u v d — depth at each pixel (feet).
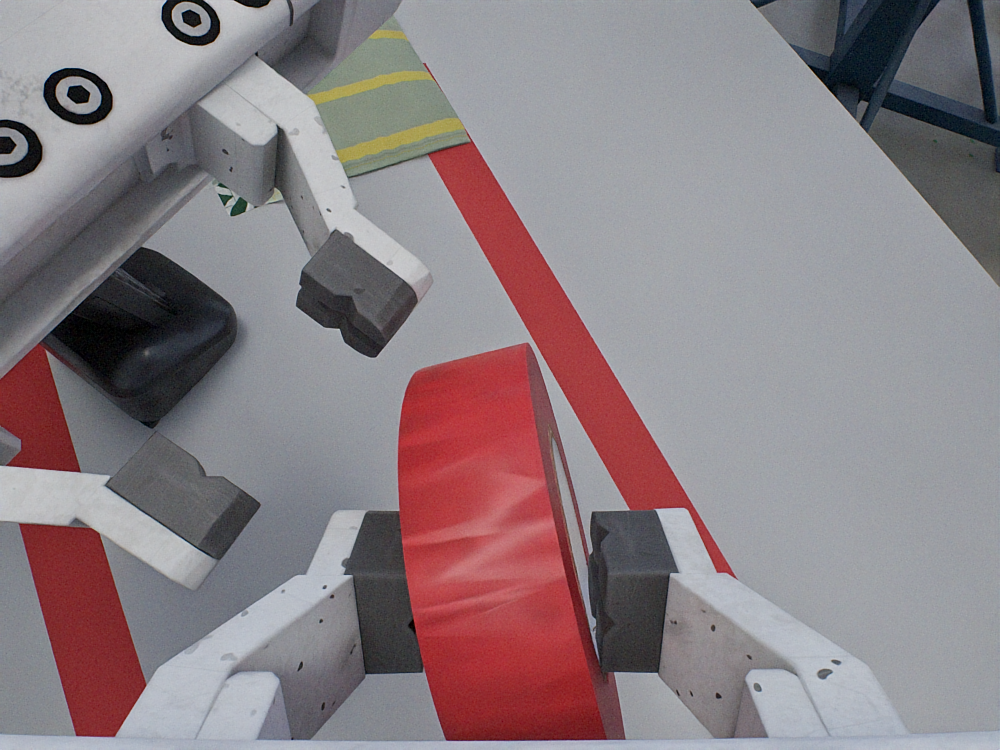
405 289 0.350
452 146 1.586
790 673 0.215
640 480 1.303
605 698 0.289
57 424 1.222
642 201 1.590
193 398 1.272
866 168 1.721
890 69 4.557
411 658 0.291
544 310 1.436
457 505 0.257
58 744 0.167
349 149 1.519
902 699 1.187
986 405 1.464
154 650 1.089
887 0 4.673
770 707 0.203
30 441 1.203
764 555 1.270
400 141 1.553
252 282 1.387
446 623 0.244
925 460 1.391
